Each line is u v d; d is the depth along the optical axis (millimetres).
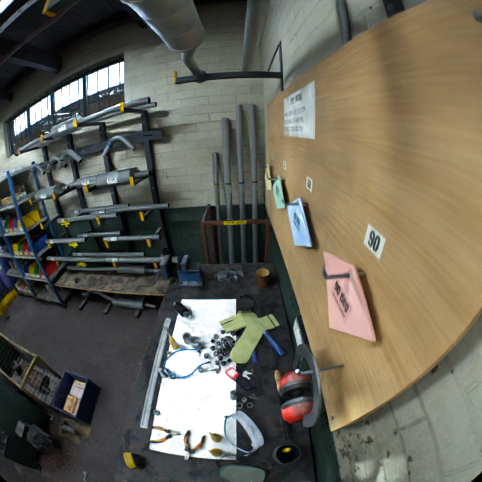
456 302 90
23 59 541
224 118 1463
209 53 1221
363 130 210
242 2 952
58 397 882
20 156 1449
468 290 79
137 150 1602
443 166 101
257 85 1370
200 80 791
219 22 1066
